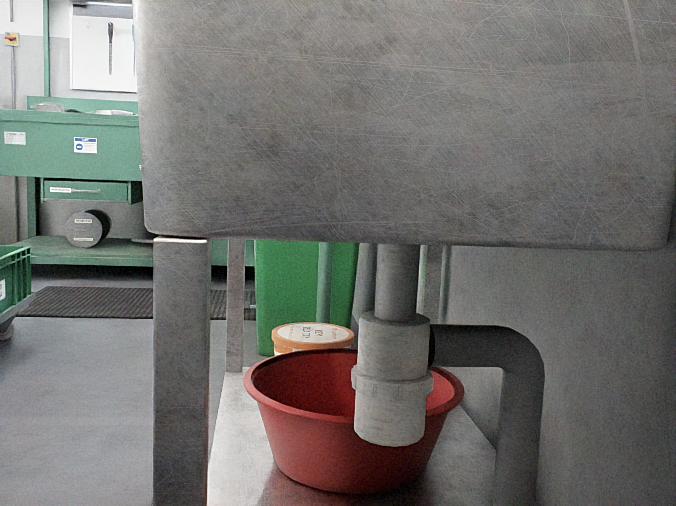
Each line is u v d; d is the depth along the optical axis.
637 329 0.707
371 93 0.428
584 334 0.823
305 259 2.169
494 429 1.125
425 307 1.439
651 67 0.445
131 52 3.988
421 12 0.422
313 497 0.897
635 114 0.450
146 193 0.438
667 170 0.461
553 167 0.451
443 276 1.467
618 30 0.437
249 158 0.428
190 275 0.437
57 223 4.099
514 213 0.454
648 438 0.682
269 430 0.946
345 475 0.892
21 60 3.943
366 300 2.526
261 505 0.870
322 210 0.439
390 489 0.918
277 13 0.413
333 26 0.418
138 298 2.999
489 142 0.443
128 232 4.153
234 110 0.421
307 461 0.902
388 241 0.450
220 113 0.421
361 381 0.596
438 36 0.426
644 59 0.443
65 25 3.942
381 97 0.429
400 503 0.891
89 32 3.946
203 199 0.430
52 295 2.984
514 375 0.617
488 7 0.426
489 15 0.427
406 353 0.582
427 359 0.601
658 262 0.673
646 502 0.683
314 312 2.209
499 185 0.449
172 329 0.441
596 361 0.792
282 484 0.929
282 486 0.924
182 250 0.434
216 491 0.902
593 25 0.435
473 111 0.437
